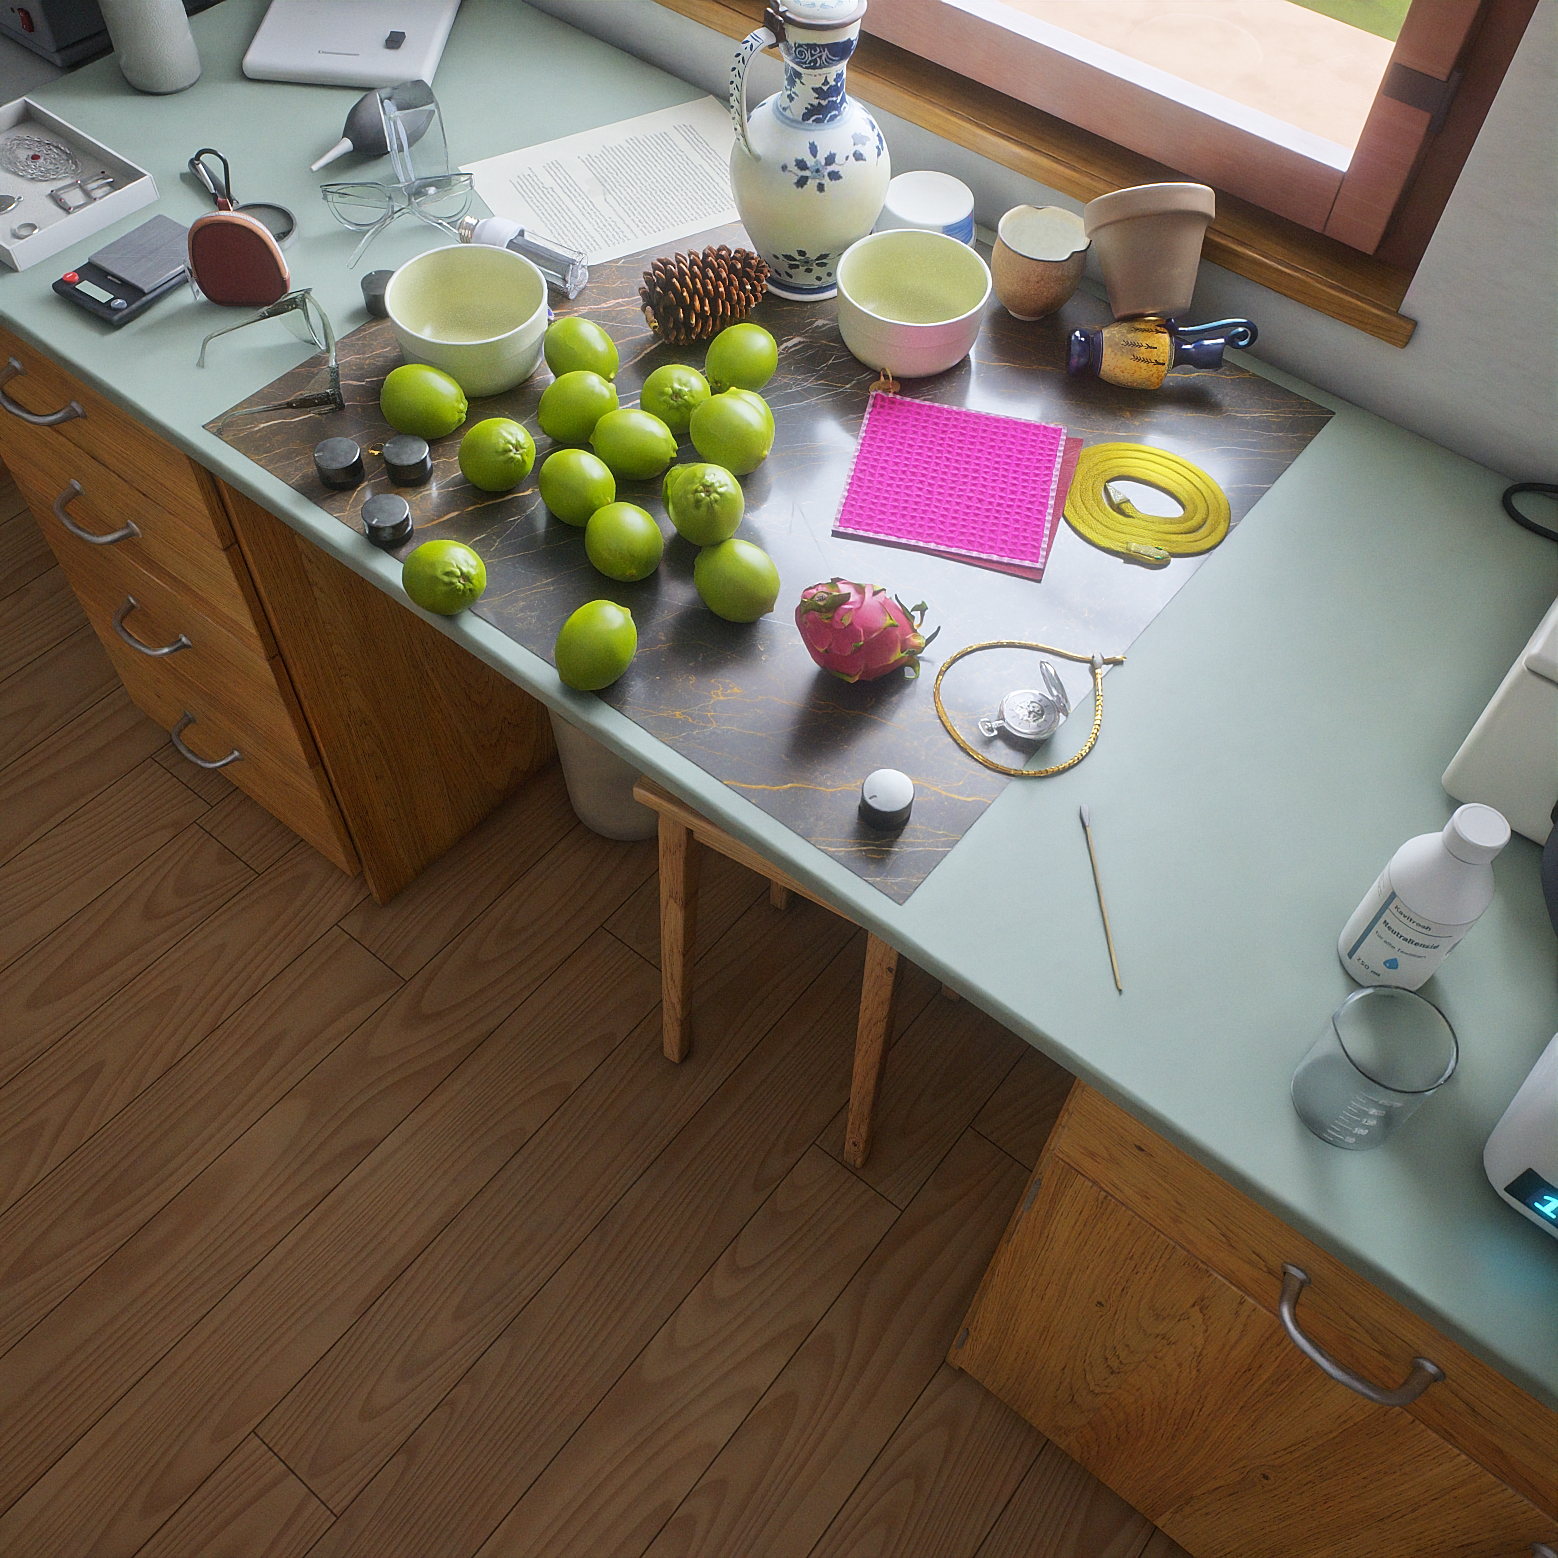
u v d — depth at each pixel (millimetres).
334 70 1585
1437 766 1124
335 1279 1755
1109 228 1295
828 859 1056
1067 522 1260
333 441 1246
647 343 1375
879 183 1332
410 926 2031
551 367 1304
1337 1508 1221
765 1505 1631
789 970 2012
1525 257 1201
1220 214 1372
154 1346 1706
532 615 1178
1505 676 1178
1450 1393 982
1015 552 1231
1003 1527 1628
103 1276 1749
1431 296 1270
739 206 1355
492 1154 1849
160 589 1677
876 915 1031
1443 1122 957
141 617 1801
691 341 1373
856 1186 1842
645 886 2081
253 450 1274
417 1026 1945
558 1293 1754
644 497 1259
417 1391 1687
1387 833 1086
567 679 1109
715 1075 1920
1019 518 1254
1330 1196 926
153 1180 1816
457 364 1273
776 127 1301
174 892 2049
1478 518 1280
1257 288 1370
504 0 1716
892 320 1397
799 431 1314
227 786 2154
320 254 1434
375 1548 1595
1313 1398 1118
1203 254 1369
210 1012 1947
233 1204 1802
